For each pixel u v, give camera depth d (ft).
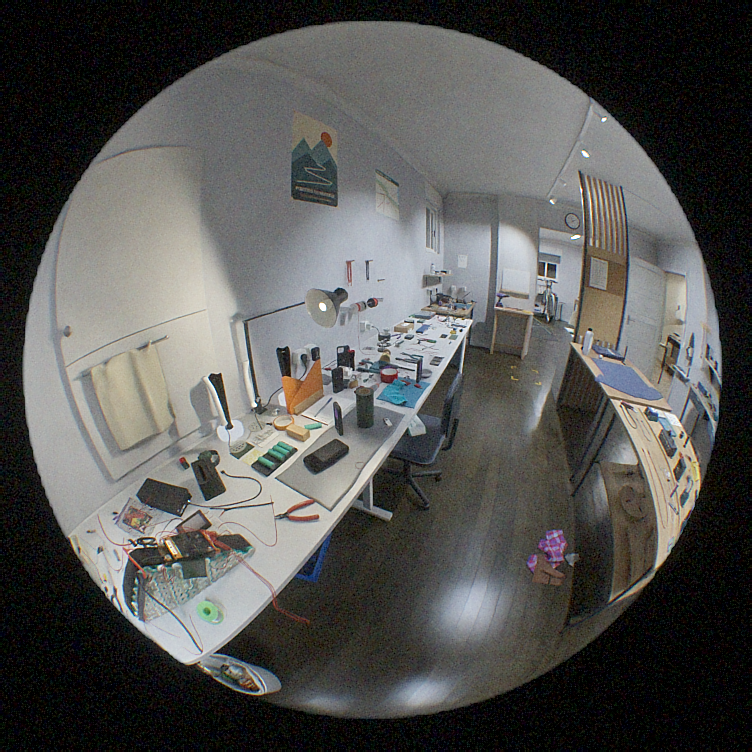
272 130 2.624
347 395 4.130
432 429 4.719
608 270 5.433
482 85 2.198
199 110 1.387
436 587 3.059
